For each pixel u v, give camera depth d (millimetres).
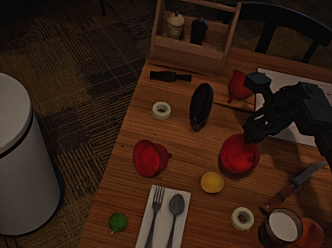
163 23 1235
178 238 843
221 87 1156
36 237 1515
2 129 1018
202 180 902
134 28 2390
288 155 1027
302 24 1458
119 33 2343
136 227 851
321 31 1421
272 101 740
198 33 1119
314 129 612
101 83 2068
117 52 2236
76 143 1811
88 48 2227
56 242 1512
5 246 1479
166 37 1180
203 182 896
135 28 2392
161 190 904
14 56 2115
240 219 893
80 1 2494
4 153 1022
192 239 849
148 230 847
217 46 1252
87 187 1676
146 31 2386
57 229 1545
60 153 1766
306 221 837
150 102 1084
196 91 1016
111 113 1948
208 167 972
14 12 2346
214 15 2577
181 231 854
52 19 2349
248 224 868
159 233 844
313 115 608
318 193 964
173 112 1072
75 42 2245
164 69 1175
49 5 2430
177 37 1158
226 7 1053
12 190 1186
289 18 1467
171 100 1099
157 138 1009
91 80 2073
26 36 2226
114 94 2031
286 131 1076
